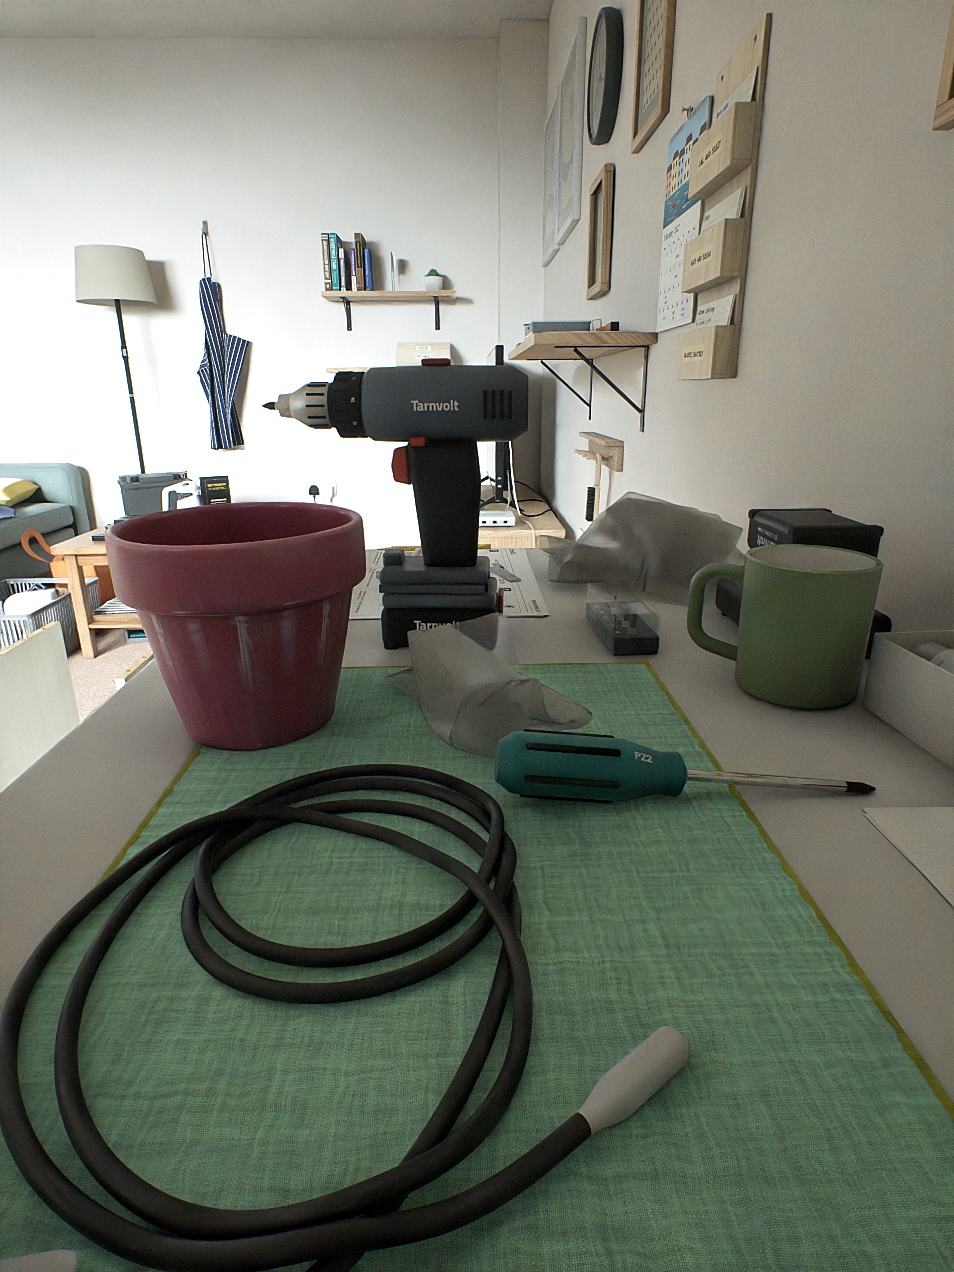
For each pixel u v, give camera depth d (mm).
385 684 508
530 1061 222
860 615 442
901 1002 243
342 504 3701
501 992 239
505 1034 232
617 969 257
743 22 952
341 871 311
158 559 355
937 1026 234
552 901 291
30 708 1411
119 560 368
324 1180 189
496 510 2747
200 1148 197
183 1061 223
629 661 550
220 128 3171
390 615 571
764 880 303
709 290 1072
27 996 243
